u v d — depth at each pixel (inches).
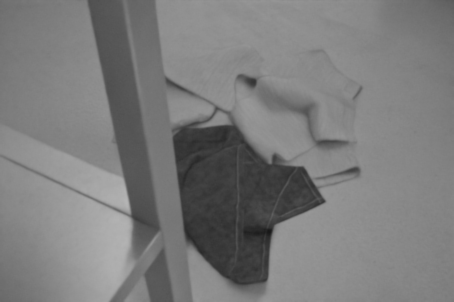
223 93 49.60
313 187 44.03
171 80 49.80
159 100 26.30
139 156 27.51
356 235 42.02
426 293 39.35
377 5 56.18
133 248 29.94
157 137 27.18
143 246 30.00
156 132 26.97
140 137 26.60
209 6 56.52
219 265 40.54
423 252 41.12
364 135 47.19
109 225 30.74
